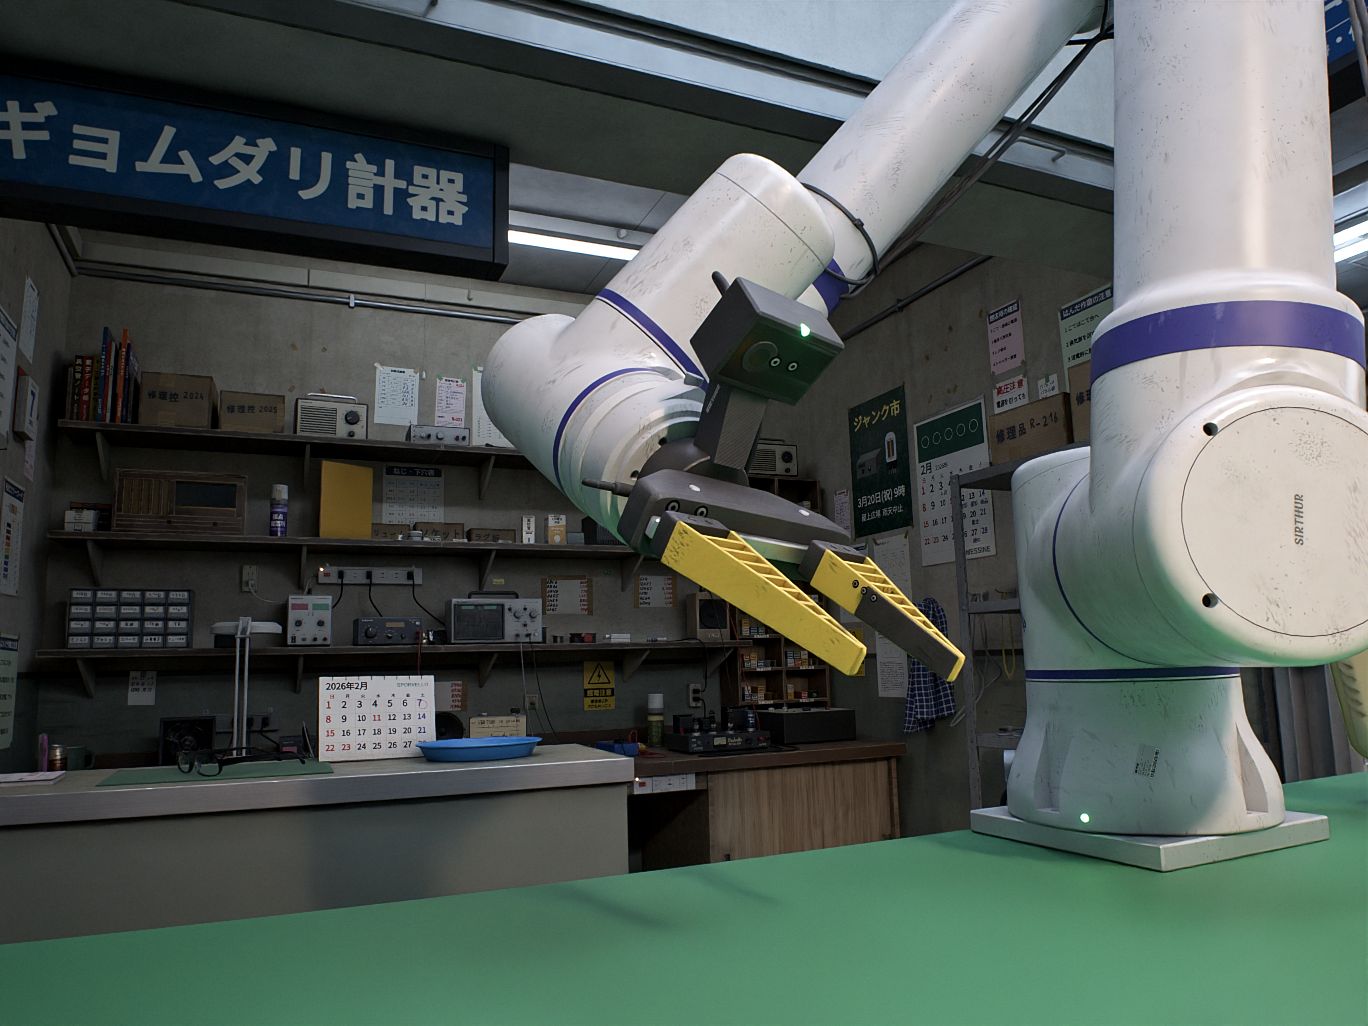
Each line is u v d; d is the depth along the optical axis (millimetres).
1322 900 518
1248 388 513
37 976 443
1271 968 413
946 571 3107
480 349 3459
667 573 3630
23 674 2565
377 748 1461
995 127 1739
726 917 533
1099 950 450
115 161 1363
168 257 3041
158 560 2928
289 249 1499
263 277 3155
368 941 499
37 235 2517
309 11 1269
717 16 1482
